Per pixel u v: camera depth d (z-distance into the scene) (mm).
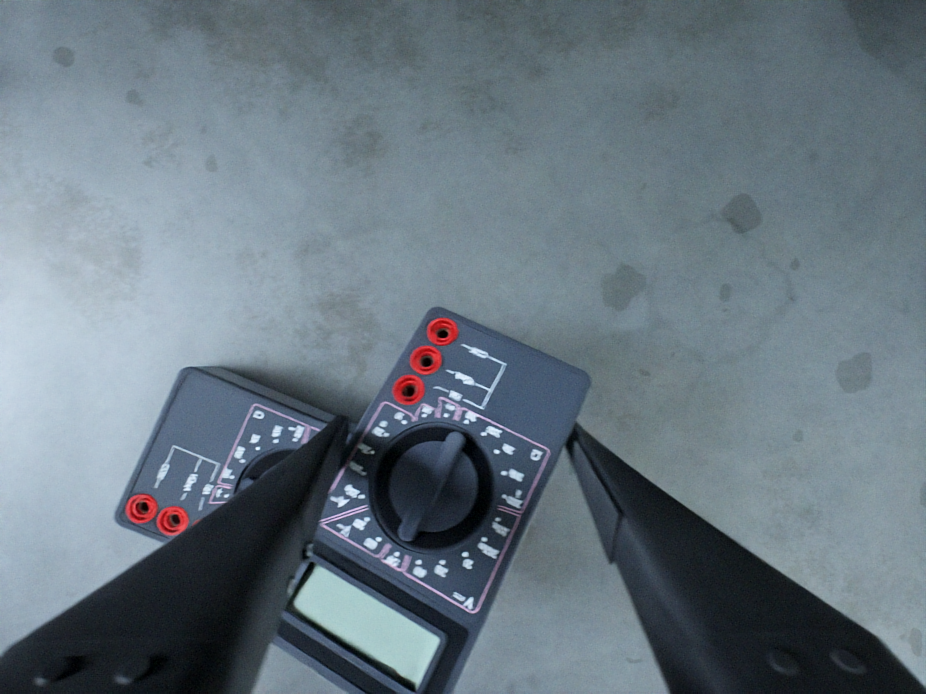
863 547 240
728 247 238
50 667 79
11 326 215
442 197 229
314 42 227
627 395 234
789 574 237
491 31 233
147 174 220
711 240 238
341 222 226
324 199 226
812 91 243
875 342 243
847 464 240
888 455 242
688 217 237
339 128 227
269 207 224
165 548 109
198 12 223
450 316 190
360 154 227
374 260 227
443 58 231
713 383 237
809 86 243
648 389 234
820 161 243
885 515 241
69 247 218
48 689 77
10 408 215
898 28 247
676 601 103
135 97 221
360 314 226
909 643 241
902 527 242
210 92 223
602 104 236
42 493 215
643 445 234
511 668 227
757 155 240
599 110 235
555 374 180
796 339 240
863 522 240
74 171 218
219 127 223
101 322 218
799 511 238
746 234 239
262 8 225
